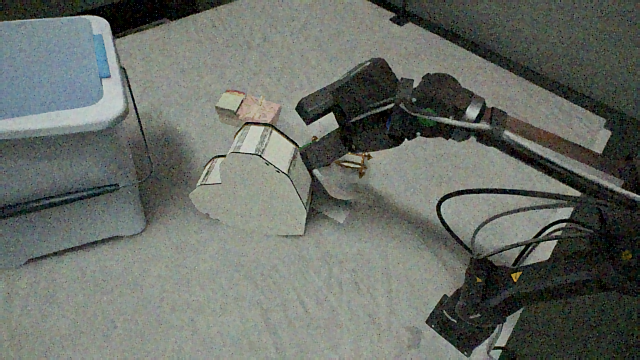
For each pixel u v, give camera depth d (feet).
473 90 4.108
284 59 4.006
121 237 2.425
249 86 3.624
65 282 2.194
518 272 1.833
